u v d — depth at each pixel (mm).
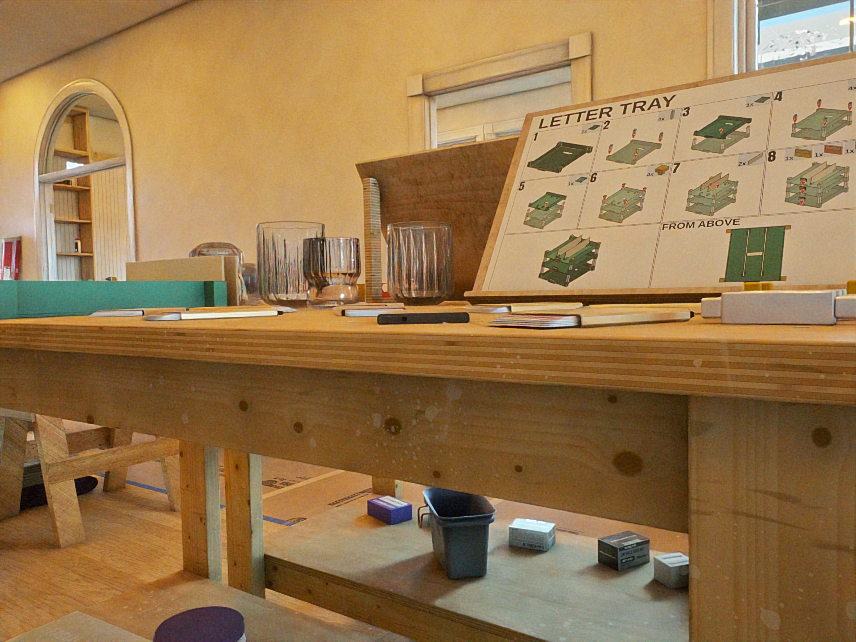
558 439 408
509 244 860
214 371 596
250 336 448
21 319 747
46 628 1049
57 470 2407
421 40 3920
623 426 384
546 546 1531
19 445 2651
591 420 395
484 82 3725
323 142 4404
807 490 299
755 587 313
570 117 920
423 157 1209
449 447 454
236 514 1545
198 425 613
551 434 410
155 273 1194
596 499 396
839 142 695
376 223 1294
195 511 1439
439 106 8168
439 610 1271
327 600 1442
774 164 721
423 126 3928
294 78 4528
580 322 372
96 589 2030
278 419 551
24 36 5751
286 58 4562
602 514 394
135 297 920
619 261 760
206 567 1426
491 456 436
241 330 453
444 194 1234
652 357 295
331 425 517
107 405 700
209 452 1424
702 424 323
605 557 1445
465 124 8076
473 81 3722
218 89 4984
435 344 362
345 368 401
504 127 7763
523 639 1170
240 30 4814
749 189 721
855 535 289
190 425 620
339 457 513
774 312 366
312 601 1469
